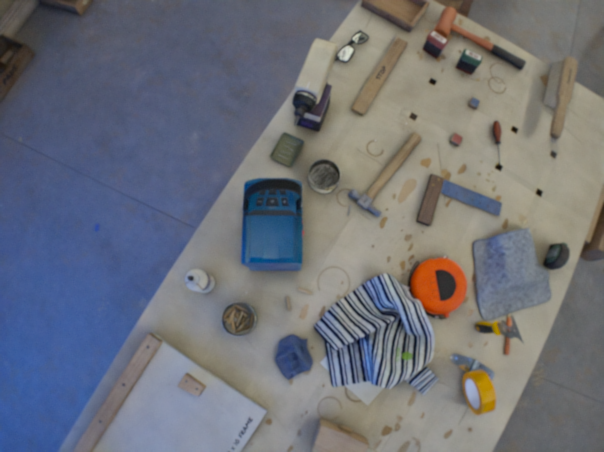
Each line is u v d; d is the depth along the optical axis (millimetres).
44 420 1708
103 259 1904
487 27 2247
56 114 2103
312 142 1124
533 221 1069
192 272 925
